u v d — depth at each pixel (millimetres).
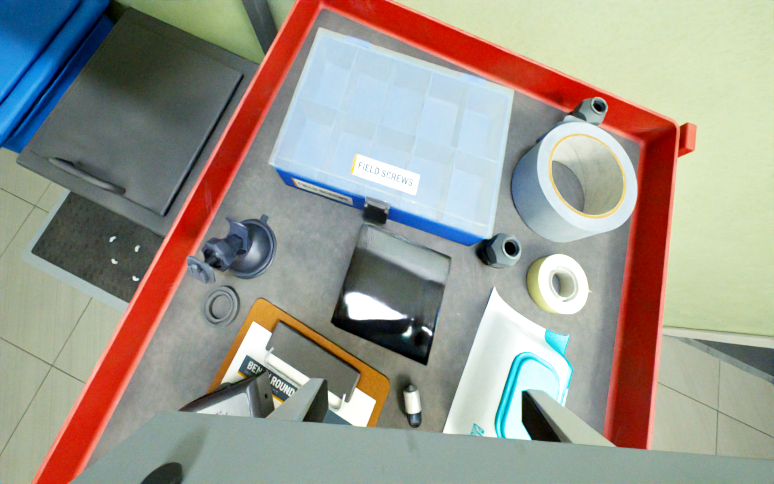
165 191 443
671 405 1004
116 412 225
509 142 300
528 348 214
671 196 256
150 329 238
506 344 223
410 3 327
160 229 439
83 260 1006
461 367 246
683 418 996
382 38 323
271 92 294
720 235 439
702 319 725
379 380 238
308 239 265
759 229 397
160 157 456
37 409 903
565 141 260
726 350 1058
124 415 225
